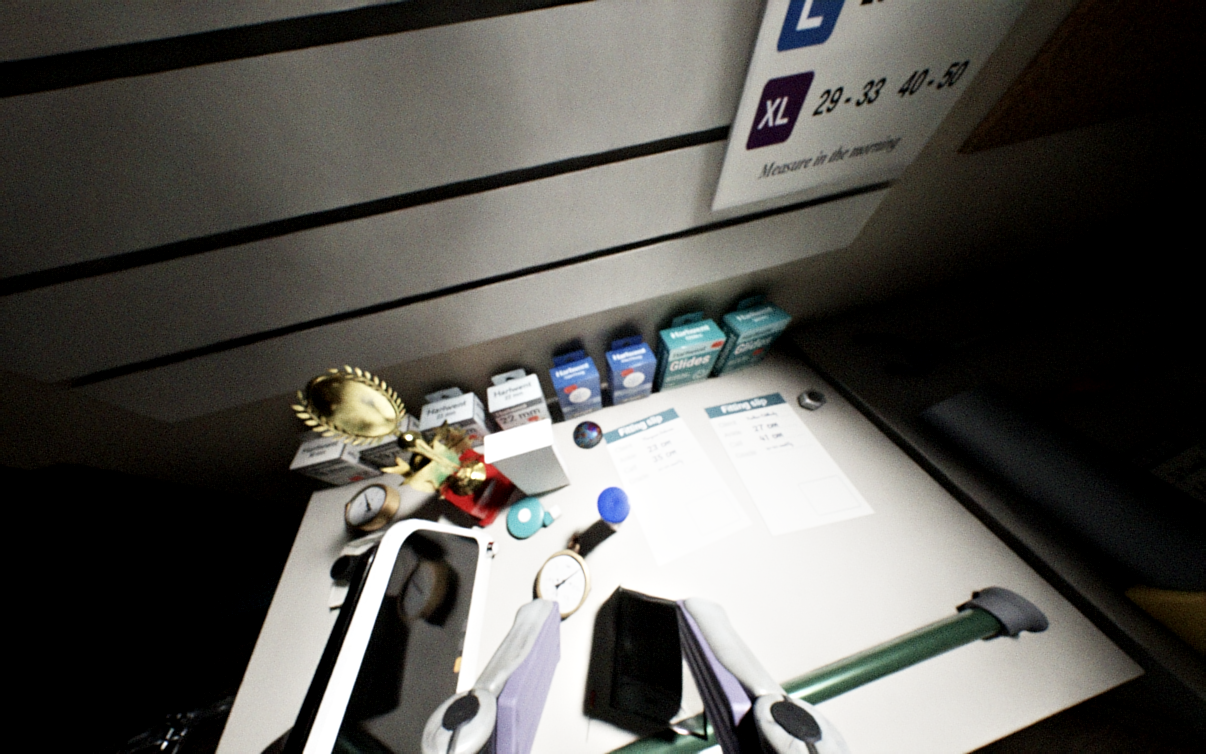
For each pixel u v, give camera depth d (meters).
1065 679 0.232
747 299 0.389
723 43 0.177
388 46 0.144
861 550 0.300
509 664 0.054
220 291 0.210
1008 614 0.237
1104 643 0.241
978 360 0.432
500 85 0.166
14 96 0.134
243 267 0.202
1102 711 0.282
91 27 0.120
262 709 0.274
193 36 0.134
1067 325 0.454
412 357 0.308
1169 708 0.234
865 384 0.427
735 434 0.398
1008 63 0.251
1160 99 0.313
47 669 1.050
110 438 0.306
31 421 0.267
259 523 0.840
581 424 0.428
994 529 0.309
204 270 0.197
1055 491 0.277
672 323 0.389
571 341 0.383
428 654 0.219
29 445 0.286
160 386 0.256
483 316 0.291
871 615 0.268
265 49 0.142
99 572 1.214
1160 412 0.355
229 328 0.232
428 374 0.359
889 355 0.456
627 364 0.377
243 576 0.752
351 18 0.141
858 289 0.473
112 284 0.189
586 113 0.186
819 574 0.292
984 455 0.318
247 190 0.172
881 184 0.309
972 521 0.305
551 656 0.067
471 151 0.185
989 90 0.265
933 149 0.299
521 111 0.177
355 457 0.379
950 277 0.526
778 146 0.231
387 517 0.369
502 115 0.176
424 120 0.168
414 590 0.217
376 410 0.205
